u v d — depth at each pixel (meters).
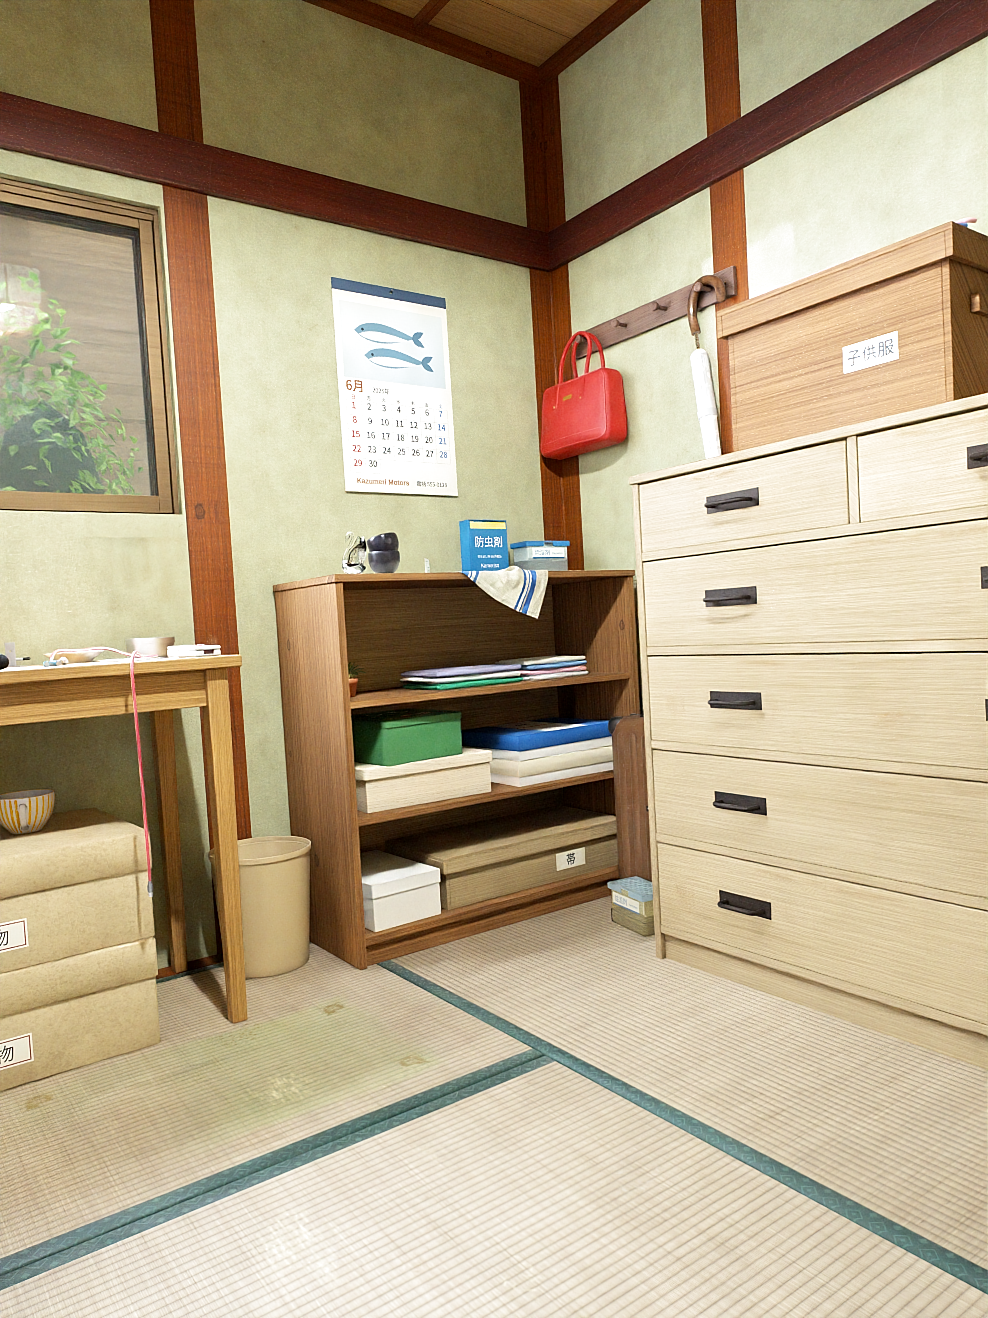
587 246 2.664
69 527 2.041
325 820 2.162
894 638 1.538
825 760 1.661
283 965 2.073
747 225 2.243
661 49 2.420
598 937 2.198
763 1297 1.015
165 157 2.140
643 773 2.342
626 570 2.535
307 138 2.369
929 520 1.475
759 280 2.226
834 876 1.663
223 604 2.241
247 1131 1.419
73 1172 1.334
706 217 2.341
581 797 2.774
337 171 2.418
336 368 2.417
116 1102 1.533
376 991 1.945
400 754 2.186
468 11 2.504
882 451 1.531
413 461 2.541
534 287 2.796
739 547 1.781
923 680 1.502
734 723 1.822
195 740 2.203
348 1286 1.070
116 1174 1.323
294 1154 1.350
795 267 2.144
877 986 1.609
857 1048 1.572
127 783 2.113
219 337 2.236
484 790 2.326
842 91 1.995
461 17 2.527
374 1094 1.510
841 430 1.581
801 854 1.717
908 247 1.493
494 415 2.712
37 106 1.983
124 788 2.109
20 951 1.613
